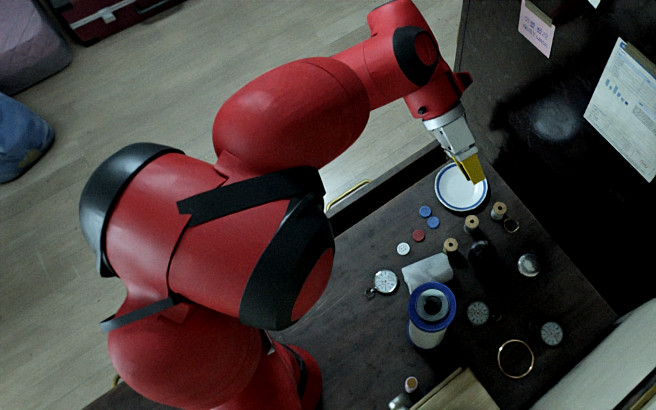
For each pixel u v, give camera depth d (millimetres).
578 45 894
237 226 491
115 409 1026
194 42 2311
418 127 2244
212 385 558
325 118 562
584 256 1292
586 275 1339
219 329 536
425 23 928
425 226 1228
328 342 1109
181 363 507
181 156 535
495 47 1109
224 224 489
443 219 1239
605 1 792
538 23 948
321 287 520
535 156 1221
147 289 514
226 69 2272
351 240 1199
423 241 1214
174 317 511
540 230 1250
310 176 543
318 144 553
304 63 604
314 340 1108
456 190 1266
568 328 1165
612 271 1219
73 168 2039
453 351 1124
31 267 1882
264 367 740
